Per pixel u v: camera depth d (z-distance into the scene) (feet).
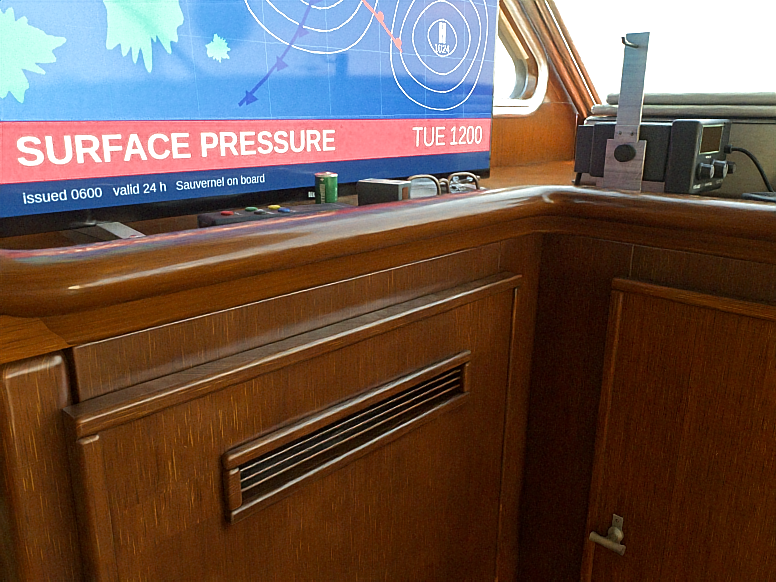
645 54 2.546
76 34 1.843
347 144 2.686
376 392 2.004
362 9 2.605
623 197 2.447
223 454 1.637
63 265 1.296
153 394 1.451
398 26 2.771
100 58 1.904
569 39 4.659
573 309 2.741
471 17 3.117
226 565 1.722
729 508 2.381
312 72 2.482
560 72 4.949
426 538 2.424
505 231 2.518
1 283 1.245
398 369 2.102
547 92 4.995
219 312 1.637
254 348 1.742
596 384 2.735
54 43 1.806
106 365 1.444
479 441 2.574
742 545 2.375
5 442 1.327
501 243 2.545
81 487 1.393
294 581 1.932
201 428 1.578
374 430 2.102
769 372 2.201
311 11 2.424
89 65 1.885
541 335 2.874
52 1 1.782
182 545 1.604
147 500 1.505
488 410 2.579
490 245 2.490
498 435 2.678
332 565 2.048
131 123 2.008
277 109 2.397
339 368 1.896
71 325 1.355
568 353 2.798
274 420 1.748
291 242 1.673
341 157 2.676
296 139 2.488
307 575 1.969
